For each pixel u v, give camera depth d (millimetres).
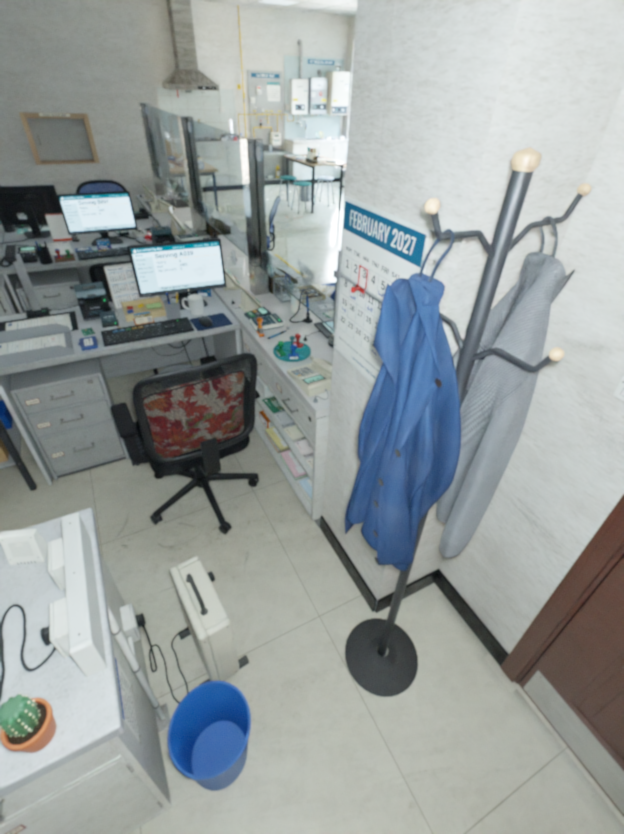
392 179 1052
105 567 1345
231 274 2664
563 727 1512
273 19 7960
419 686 1660
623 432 1052
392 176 1049
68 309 2424
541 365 722
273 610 1875
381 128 1040
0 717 724
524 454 1341
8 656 926
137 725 1135
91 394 2240
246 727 1433
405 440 821
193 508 2302
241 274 2801
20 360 1951
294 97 8681
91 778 955
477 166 830
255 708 1585
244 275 2877
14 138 4736
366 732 1538
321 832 1335
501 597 1621
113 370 2745
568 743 1512
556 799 1416
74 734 822
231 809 1370
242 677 1664
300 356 2027
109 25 4589
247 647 1751
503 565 1563
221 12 7571
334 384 1643
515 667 1634
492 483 1035
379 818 1364
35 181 5017
